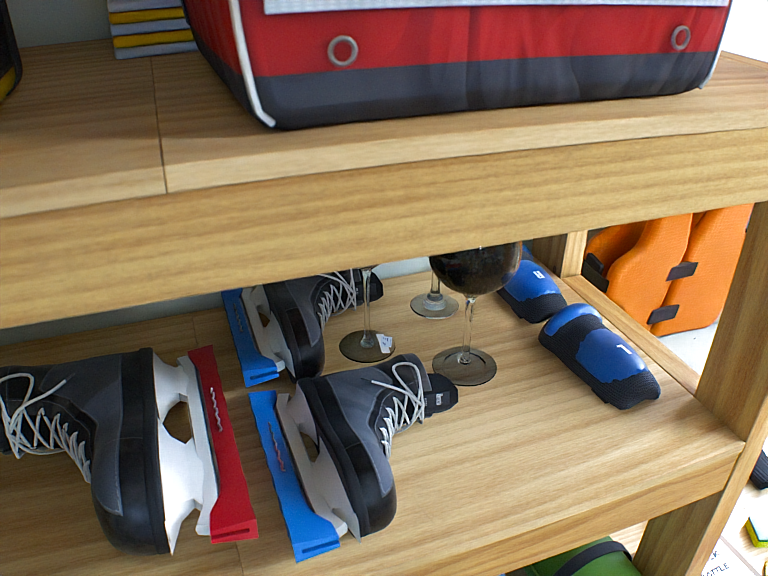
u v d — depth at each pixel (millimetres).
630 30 392
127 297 342
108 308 341
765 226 599
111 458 495
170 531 492
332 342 833
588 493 611
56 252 316
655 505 661
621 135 399
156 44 574
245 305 844
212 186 327
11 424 600
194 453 582
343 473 523
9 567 526
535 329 859
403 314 891
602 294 938
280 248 360
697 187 448
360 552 555
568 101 419
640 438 676
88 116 398
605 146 401
